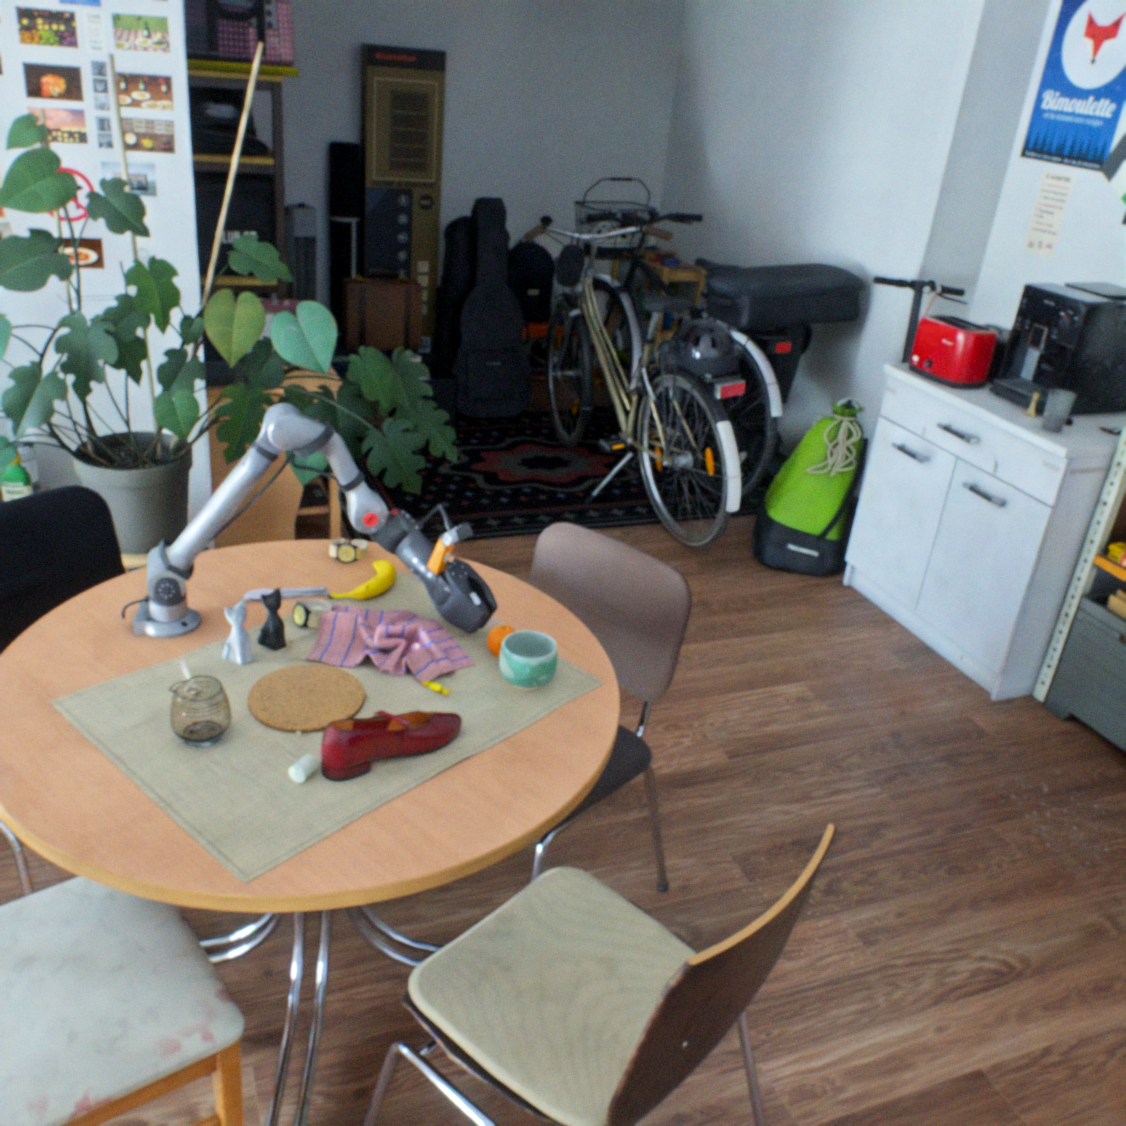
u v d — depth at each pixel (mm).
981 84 3814
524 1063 1493
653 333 4056
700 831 2653
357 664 1878
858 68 4315
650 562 2167
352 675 1826
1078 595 3169
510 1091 1471
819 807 2779
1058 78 3769
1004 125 3927
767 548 3999
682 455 4033
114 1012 1496
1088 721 3163
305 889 1389
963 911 2480
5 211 2871
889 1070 2070
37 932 1611
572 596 2292
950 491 3392
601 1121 1434
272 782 1573
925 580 3537
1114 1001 2275
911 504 3567
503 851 1502
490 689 1843
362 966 2188
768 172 4962
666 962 1681
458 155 5431
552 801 1590
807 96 4640
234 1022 1515
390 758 1648
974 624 3346
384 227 5276
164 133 2928
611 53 5488
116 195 2500
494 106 5389
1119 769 3050
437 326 5355
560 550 2290
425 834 1502
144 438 2998
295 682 1793
